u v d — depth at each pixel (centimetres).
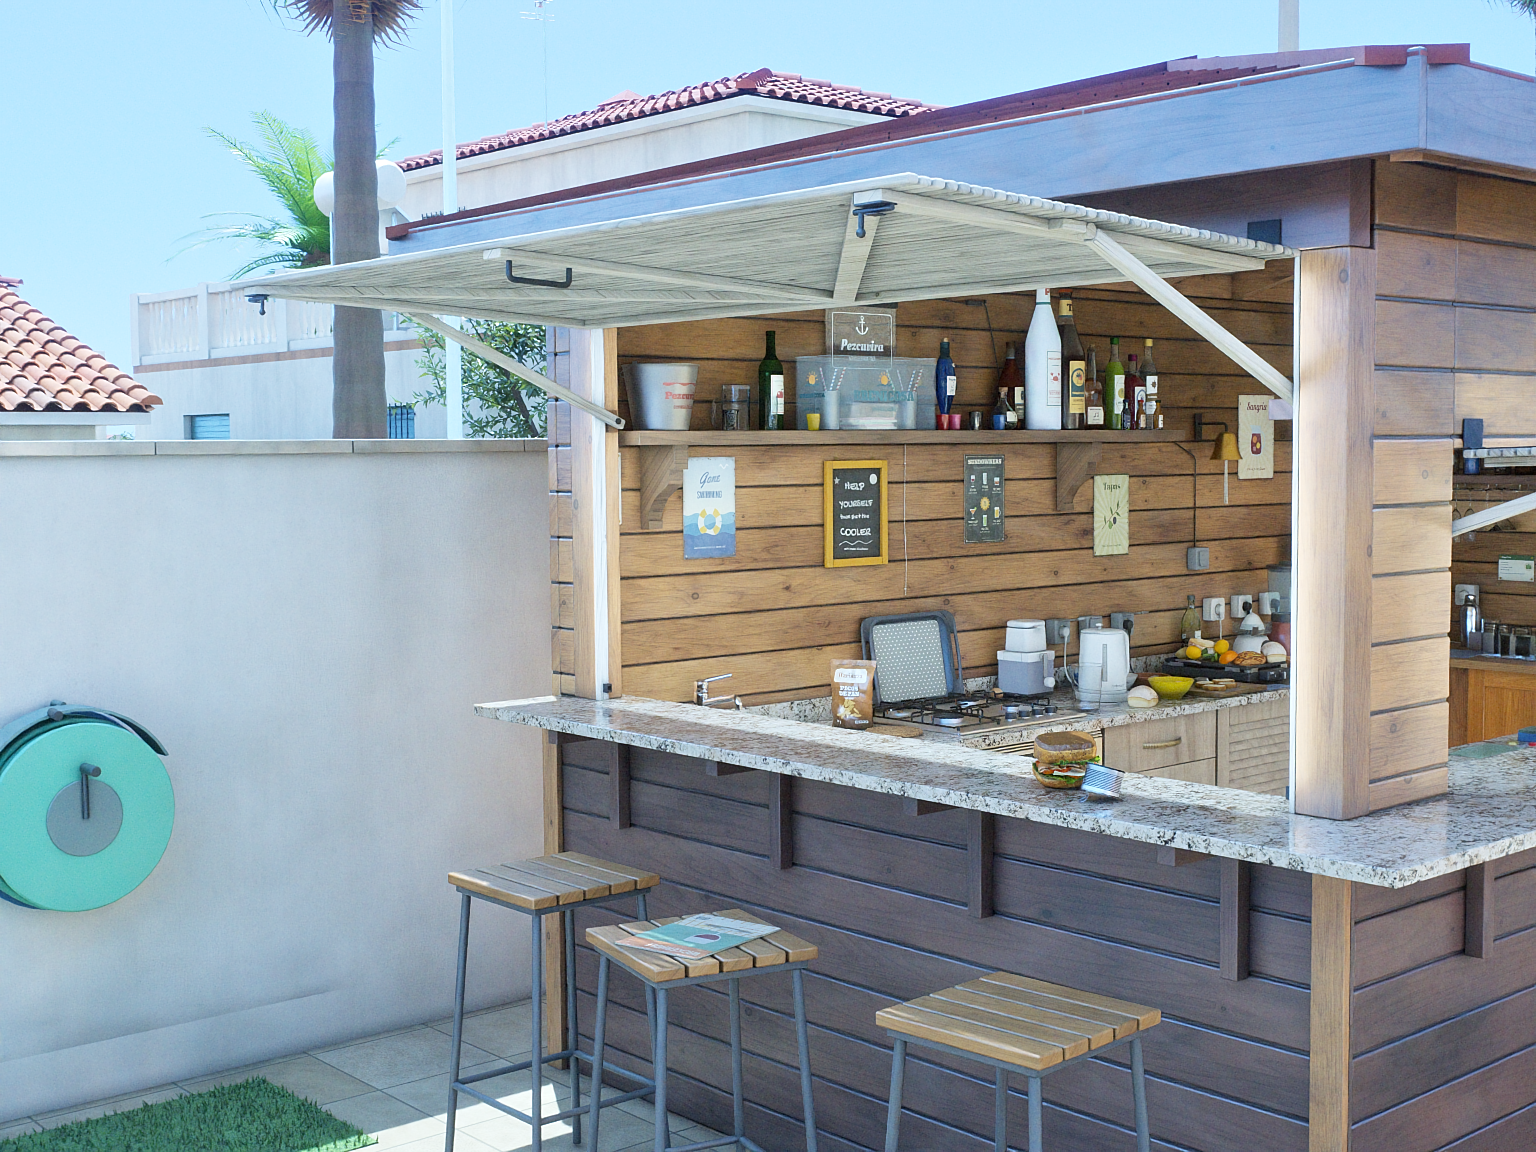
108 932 510.6
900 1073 331.5
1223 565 729.1
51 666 497.2
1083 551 673.2
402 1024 572.3
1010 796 367.6
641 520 541.4
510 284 415.2
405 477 564.6
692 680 557.3
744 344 564.7
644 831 499.7
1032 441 623.5
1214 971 363.2
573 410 514.4
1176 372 704.7
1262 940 354.4
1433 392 354.5
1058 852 391.4
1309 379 340.7
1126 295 682.8
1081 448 652.2
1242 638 705.9
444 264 383.8
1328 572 339.8
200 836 526.8
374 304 451.7
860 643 602.4
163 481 515.2
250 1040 539.5
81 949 505.9
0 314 1811.8
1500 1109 384.1
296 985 548.4
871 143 418.7
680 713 486.6
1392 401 345.1
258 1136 479.8
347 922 558.4
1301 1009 348.8
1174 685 627.4
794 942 378.4
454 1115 446.8
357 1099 509.3
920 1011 331.5
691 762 483.0
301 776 546.5
